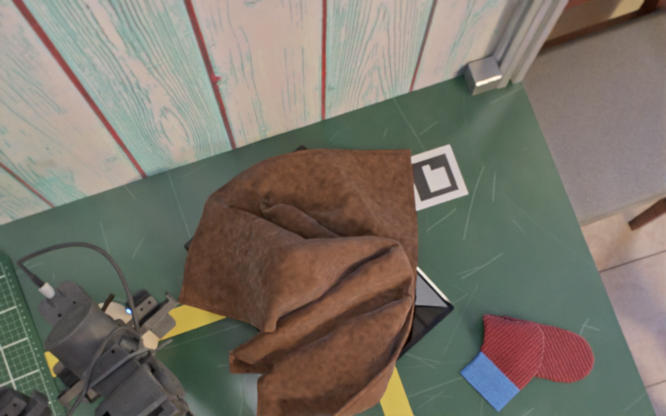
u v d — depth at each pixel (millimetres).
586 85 1382
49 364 961
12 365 958
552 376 947
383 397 949
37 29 620
